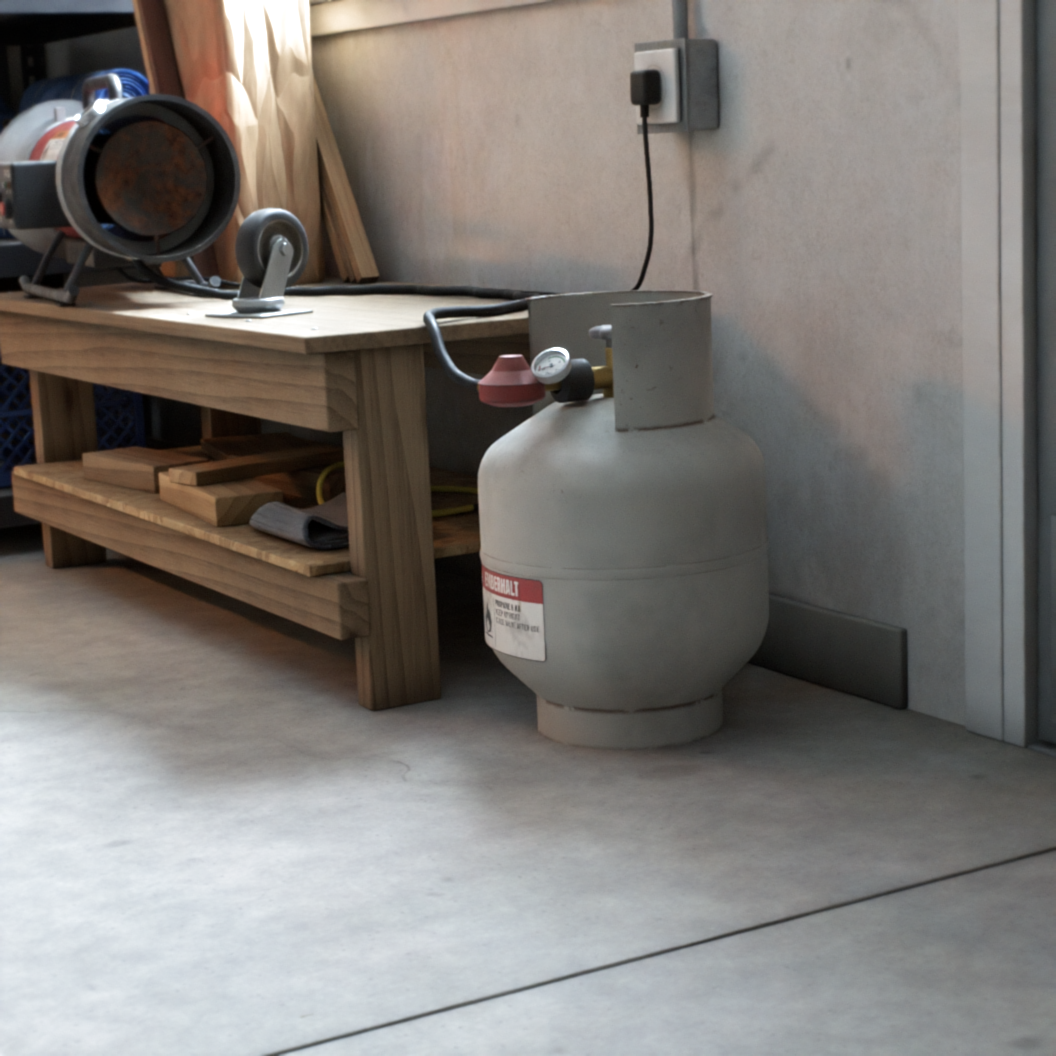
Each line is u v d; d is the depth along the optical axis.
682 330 2.221
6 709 2.558
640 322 2.199
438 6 3.061
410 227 3.251
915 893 1.811
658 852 1.943
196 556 2.777
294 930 1.789
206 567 2.752
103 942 1.781
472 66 3.032
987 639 2.239
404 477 2.453
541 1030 1.565
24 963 1.742
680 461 2.191
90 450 3.435
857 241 2.361
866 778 2.137
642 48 2.582
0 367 3.584
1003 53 2.116
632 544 2.183
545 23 2.853
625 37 2.696
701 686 2.263
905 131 2.271
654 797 2.106
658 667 2.213
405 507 2.459
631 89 2.553
